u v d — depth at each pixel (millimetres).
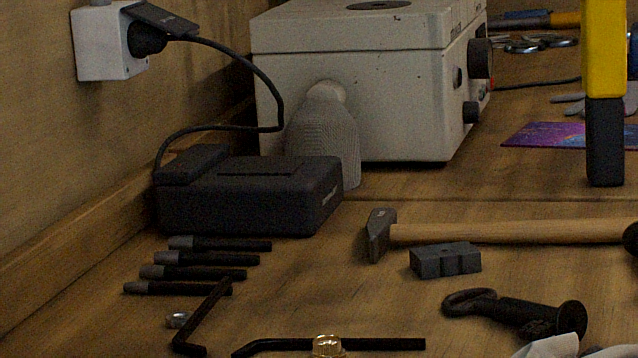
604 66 1438
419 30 1563
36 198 1268
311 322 1125
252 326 1126
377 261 1275
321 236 1373
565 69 2234
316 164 1436
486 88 1862
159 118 1574
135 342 1108
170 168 1403
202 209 1385
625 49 1435
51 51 1300
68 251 1267
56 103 1310
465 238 1293
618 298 1129
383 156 1617
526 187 1505
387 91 1594
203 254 1298
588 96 1454
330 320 1126
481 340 1057
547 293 1154
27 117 1251
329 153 1534
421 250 1236
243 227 1378
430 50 1568
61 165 1320
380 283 1212
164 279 1266
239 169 1424
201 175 1418
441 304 1127
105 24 1328
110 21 1325
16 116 1230
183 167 1403
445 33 1561
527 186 1509
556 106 1938
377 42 1581
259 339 1070
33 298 1197
